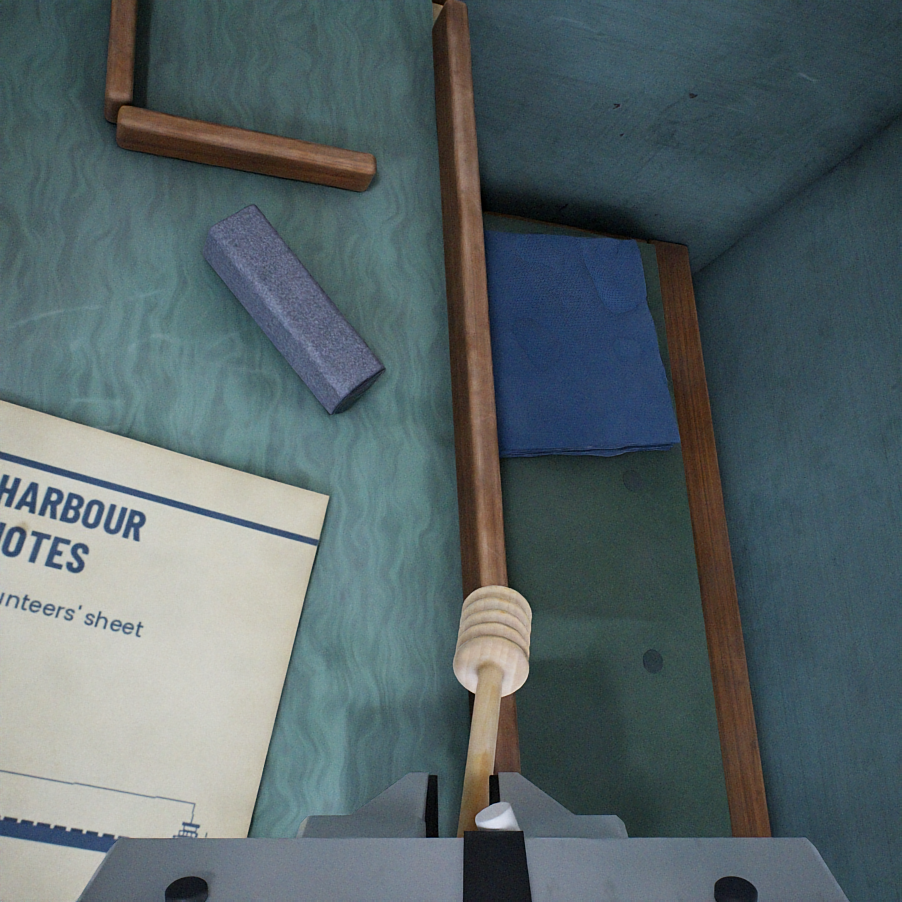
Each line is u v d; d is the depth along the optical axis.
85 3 0.450
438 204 0.497
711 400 1.008
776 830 0.877
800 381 0.885
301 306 0.416
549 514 0.784
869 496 0.799
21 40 0.431
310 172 0.458
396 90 0.508
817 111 0.782
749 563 0.935
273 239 0.420
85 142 0.429
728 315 0.990
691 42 0.695
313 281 0.422
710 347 1.016
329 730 0.395
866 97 0.768
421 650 0.421
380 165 0.489
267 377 0.430
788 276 0.909
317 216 0.466
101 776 0.353
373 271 0.469
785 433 0.899
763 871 0.138
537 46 0.691
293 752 0.387
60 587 0.367
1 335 0.390
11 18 0.433
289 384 0.434
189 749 0.368
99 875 0.139
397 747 0.404
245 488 0.406
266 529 0.405
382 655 0.413
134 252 0.423
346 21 0.508
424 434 0.453
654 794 0.746
